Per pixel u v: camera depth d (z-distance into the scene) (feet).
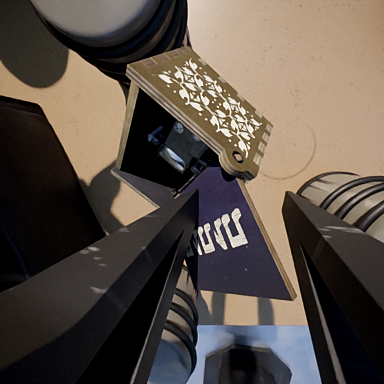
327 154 0.581
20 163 0.481
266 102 0.557
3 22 0.563
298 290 0.727
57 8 0.272
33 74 0.597
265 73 0.536
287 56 0.520
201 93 0.200
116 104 0.598
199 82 0.208
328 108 0.546
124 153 0.281
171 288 0.186
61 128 0.637
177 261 0.194
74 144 0.648
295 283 0.720
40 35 0.564
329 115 0.551
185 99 0.178
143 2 0.264
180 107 0.169
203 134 0.173
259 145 0.211
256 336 1.253
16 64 0.593
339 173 0.563
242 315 0.787
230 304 0.777
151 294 0.171
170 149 0.295
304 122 0.562
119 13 0.268
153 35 0.302
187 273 0.708
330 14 0.486
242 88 0.552
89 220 0.670
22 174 0.477
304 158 0.590
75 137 0.641
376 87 0.521
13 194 0.444
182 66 0.204
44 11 0.278
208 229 0.237
